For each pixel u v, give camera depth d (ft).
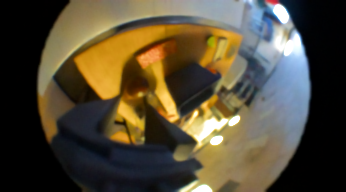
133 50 0.568
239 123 15.125
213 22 3.717
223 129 23.549
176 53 0.826
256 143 4.376
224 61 1.596
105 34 1.819
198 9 0.430
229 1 0.394
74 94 2.071
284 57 5.658
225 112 12.566
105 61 0.479
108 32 1.844
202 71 0.948
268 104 7.519
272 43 8.778
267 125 4.660
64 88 1.434
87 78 0.441
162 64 0.837
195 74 0.927
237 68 4.726
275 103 5.372
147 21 2.375
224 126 24.446
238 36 1.176
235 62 4.826
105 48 0.415
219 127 24.389
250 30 6.581
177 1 0.333
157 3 0.303
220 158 7.905
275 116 3.991
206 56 1.129
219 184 2.936
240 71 4.566
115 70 0.587
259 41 12.967
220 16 0.547
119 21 0.283
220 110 13.631
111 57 0.493
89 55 0.355
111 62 0.519
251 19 4.772
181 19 2.921
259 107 10.702
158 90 1.106
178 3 0.348
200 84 0.818
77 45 0.191
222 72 1.994
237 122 17.207
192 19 3.120
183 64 1.004
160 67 0.851
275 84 8.035
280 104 3.958
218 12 0.500
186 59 0.967
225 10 0.495
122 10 0.242
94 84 0.521
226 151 8.628
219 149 11.330
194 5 0.392
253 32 7.551
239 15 0.599
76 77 1.842
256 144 4.244
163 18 2.565
